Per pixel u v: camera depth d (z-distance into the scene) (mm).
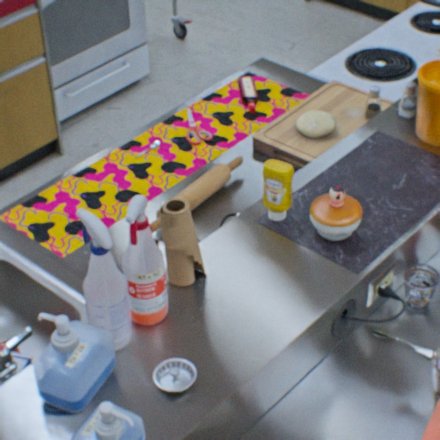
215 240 2114
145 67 4798
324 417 1883
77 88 4482
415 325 2086
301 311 1920
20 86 3967
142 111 4636
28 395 1757
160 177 2575
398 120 2504
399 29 3258
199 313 1923
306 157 2560
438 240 2262
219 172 2480
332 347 2024
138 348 1847
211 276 2015
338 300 1948
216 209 2452
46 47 3988
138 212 1723
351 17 5417
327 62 3082
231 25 5378
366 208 2193
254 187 2527
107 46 4518
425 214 2169
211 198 2492
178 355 1829
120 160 2647
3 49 3818
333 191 2045
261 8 5549
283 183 2087
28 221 2430
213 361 1814
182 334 1875
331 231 2054
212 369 1797
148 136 2745
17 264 2291
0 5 3718
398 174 2301
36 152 4269
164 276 1852
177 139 2728
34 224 2419
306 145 2608
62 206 2479
